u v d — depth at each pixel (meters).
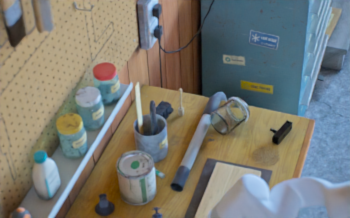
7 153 1.521
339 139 3.405
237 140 2.172
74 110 1.828
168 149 2.158
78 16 1.731
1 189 1.525
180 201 1.994
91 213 1.975
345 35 3.768
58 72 1.688
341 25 3.843
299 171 2.058
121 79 2.196
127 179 1.919
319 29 2.974
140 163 1.955
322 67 3.845
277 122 2.225
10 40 1.369
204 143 2.170
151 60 2.441
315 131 3.458
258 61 2.924
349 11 3.947
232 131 2.204
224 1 2.779
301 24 2.716
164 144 2.092
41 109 1.640
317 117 3.535
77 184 2.020
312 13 2.811
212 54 2.991
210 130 2.213
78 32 1.751
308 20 2.711
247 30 2.835
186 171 2.037
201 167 2.092
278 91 2.995
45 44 1.591
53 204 1.625
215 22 2.868
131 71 2.269
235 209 1.375
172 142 2.180
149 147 2.069
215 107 2.247
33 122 1.614
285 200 1.375
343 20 3.880
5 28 1.357
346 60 3.884
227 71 3.025
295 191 1.404
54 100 1.699
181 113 2.262
